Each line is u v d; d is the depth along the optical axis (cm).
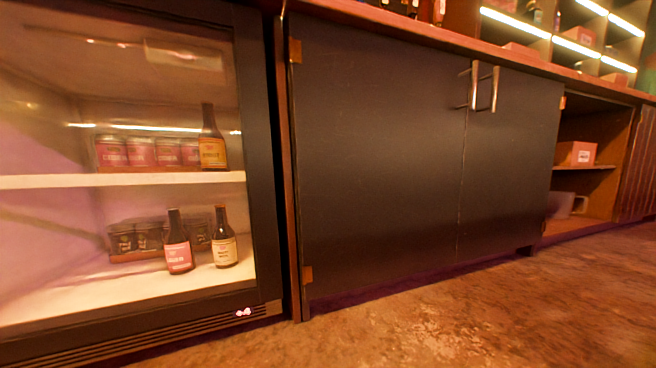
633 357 36.6
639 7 151.5
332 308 52.0
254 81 35.4
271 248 40.8
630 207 104.5
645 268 68.6
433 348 39.5
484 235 63.9
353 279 48.2
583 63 140.4
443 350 39.0
